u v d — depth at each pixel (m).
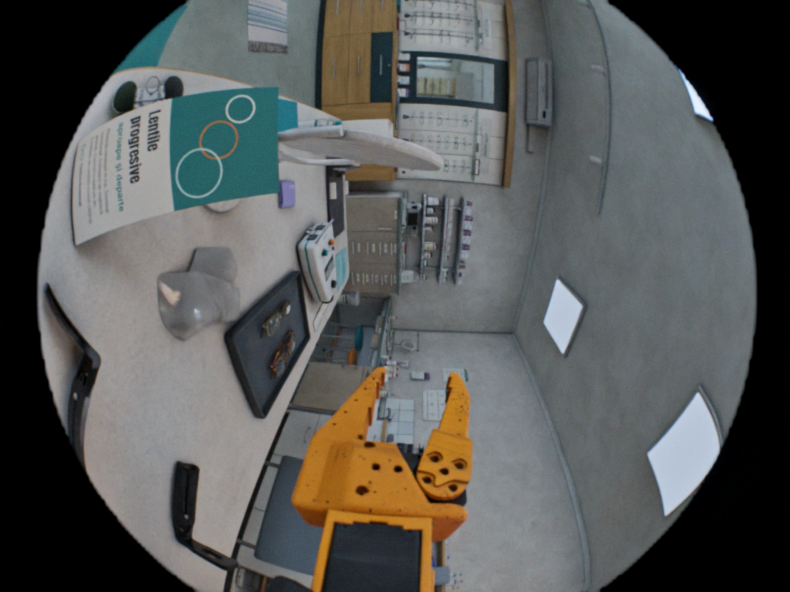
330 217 0.872
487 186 2.880
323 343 3.197
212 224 0.326
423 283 3.536
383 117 2.243
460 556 1.317
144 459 0.170
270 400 0.490
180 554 0.137
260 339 0.474
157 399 0.218
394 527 0.056
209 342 0.332
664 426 0.914
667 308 1.079
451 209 2.883
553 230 2.667
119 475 0.117
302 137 0.203
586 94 1.618
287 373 0.571
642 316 1.316
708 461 0.341
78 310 0.115
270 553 0.486
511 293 3.517
